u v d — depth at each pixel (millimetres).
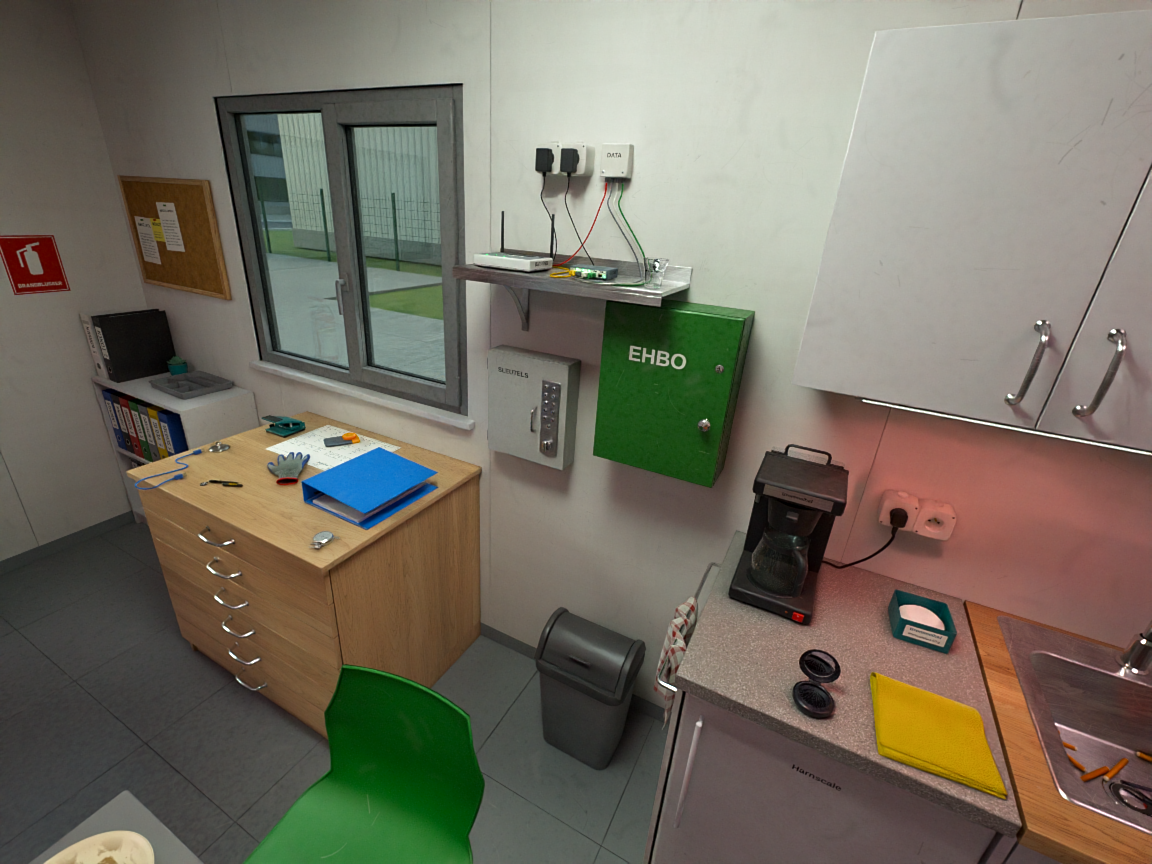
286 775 1723
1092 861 801
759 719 1010
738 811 1152
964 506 1275
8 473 2446
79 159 2411
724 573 1383
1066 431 885
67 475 2646
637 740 1909
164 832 906
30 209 2308
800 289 1291
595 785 1751
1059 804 870
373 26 1612
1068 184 789
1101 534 1166
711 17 1198
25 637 2177
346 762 1243
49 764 1713
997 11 985
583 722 1727
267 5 1776
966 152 831
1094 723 1177
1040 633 1239
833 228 948
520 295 1675
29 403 2454
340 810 1211
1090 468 1138
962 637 1215
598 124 1391
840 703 1029
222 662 1995
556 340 1665
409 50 1581
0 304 2294
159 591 2466
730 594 1285
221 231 2283
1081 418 870
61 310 2478
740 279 1349
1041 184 803
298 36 1757
